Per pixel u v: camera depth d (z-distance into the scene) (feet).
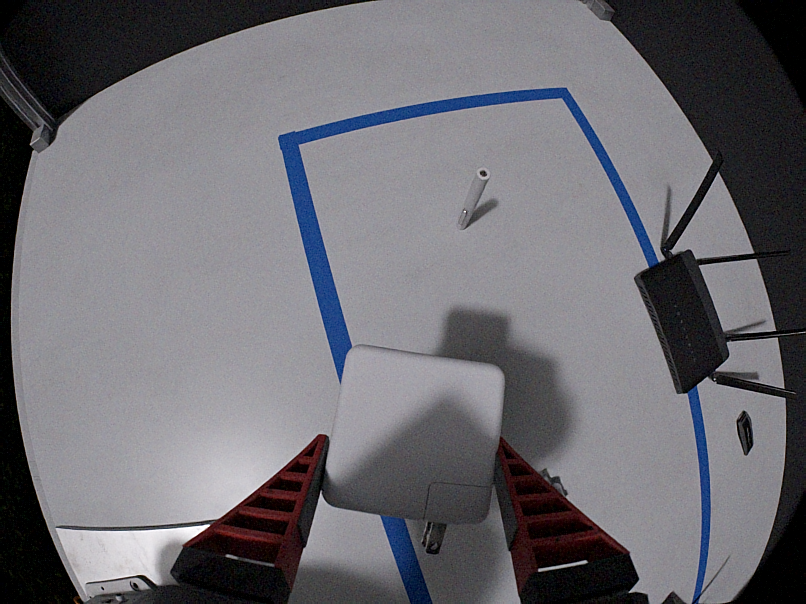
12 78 1.040
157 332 1.340
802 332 0.904
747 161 1.316
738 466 1.177
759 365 1.305
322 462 0.498
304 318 1.360
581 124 1.608
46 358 1.298
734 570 0.969
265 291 1.384
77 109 1.670
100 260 1.414
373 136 1.557
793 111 0.682
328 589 1.113
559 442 1.252
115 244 1.433
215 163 1.526
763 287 1.416
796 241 1.064
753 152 1.237
